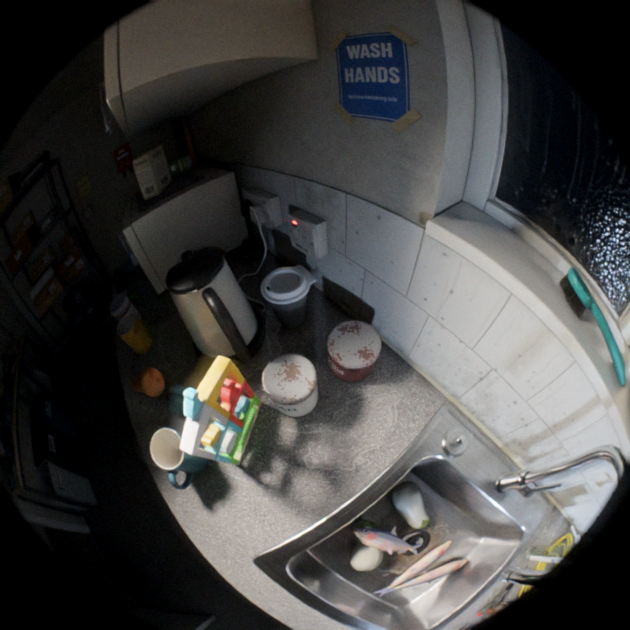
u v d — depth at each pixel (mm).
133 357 522
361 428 398
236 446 344
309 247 485
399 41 93
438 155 200
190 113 635
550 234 200
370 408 421
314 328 548
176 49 76
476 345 300
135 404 434
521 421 250
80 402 1263
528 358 214
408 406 413
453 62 86
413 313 395
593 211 86
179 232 585
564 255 184
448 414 385
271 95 315
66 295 1506
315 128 315
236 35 99
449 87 118
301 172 423
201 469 341
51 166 591
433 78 119
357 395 440
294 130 352
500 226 258
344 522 280
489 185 247
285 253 683
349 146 295
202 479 337
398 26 68
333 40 138
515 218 238
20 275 794
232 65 159
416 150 219
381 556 273
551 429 181
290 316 504
